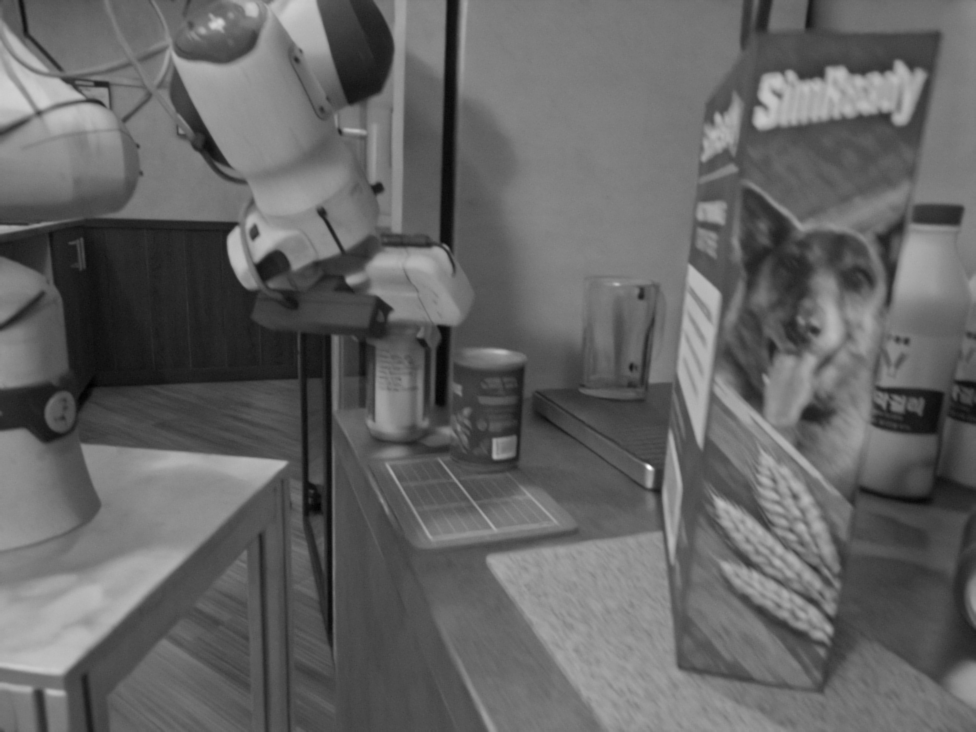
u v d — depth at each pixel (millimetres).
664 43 846
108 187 614
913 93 285
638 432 686
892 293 303
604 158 855
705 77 876
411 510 540
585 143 841
